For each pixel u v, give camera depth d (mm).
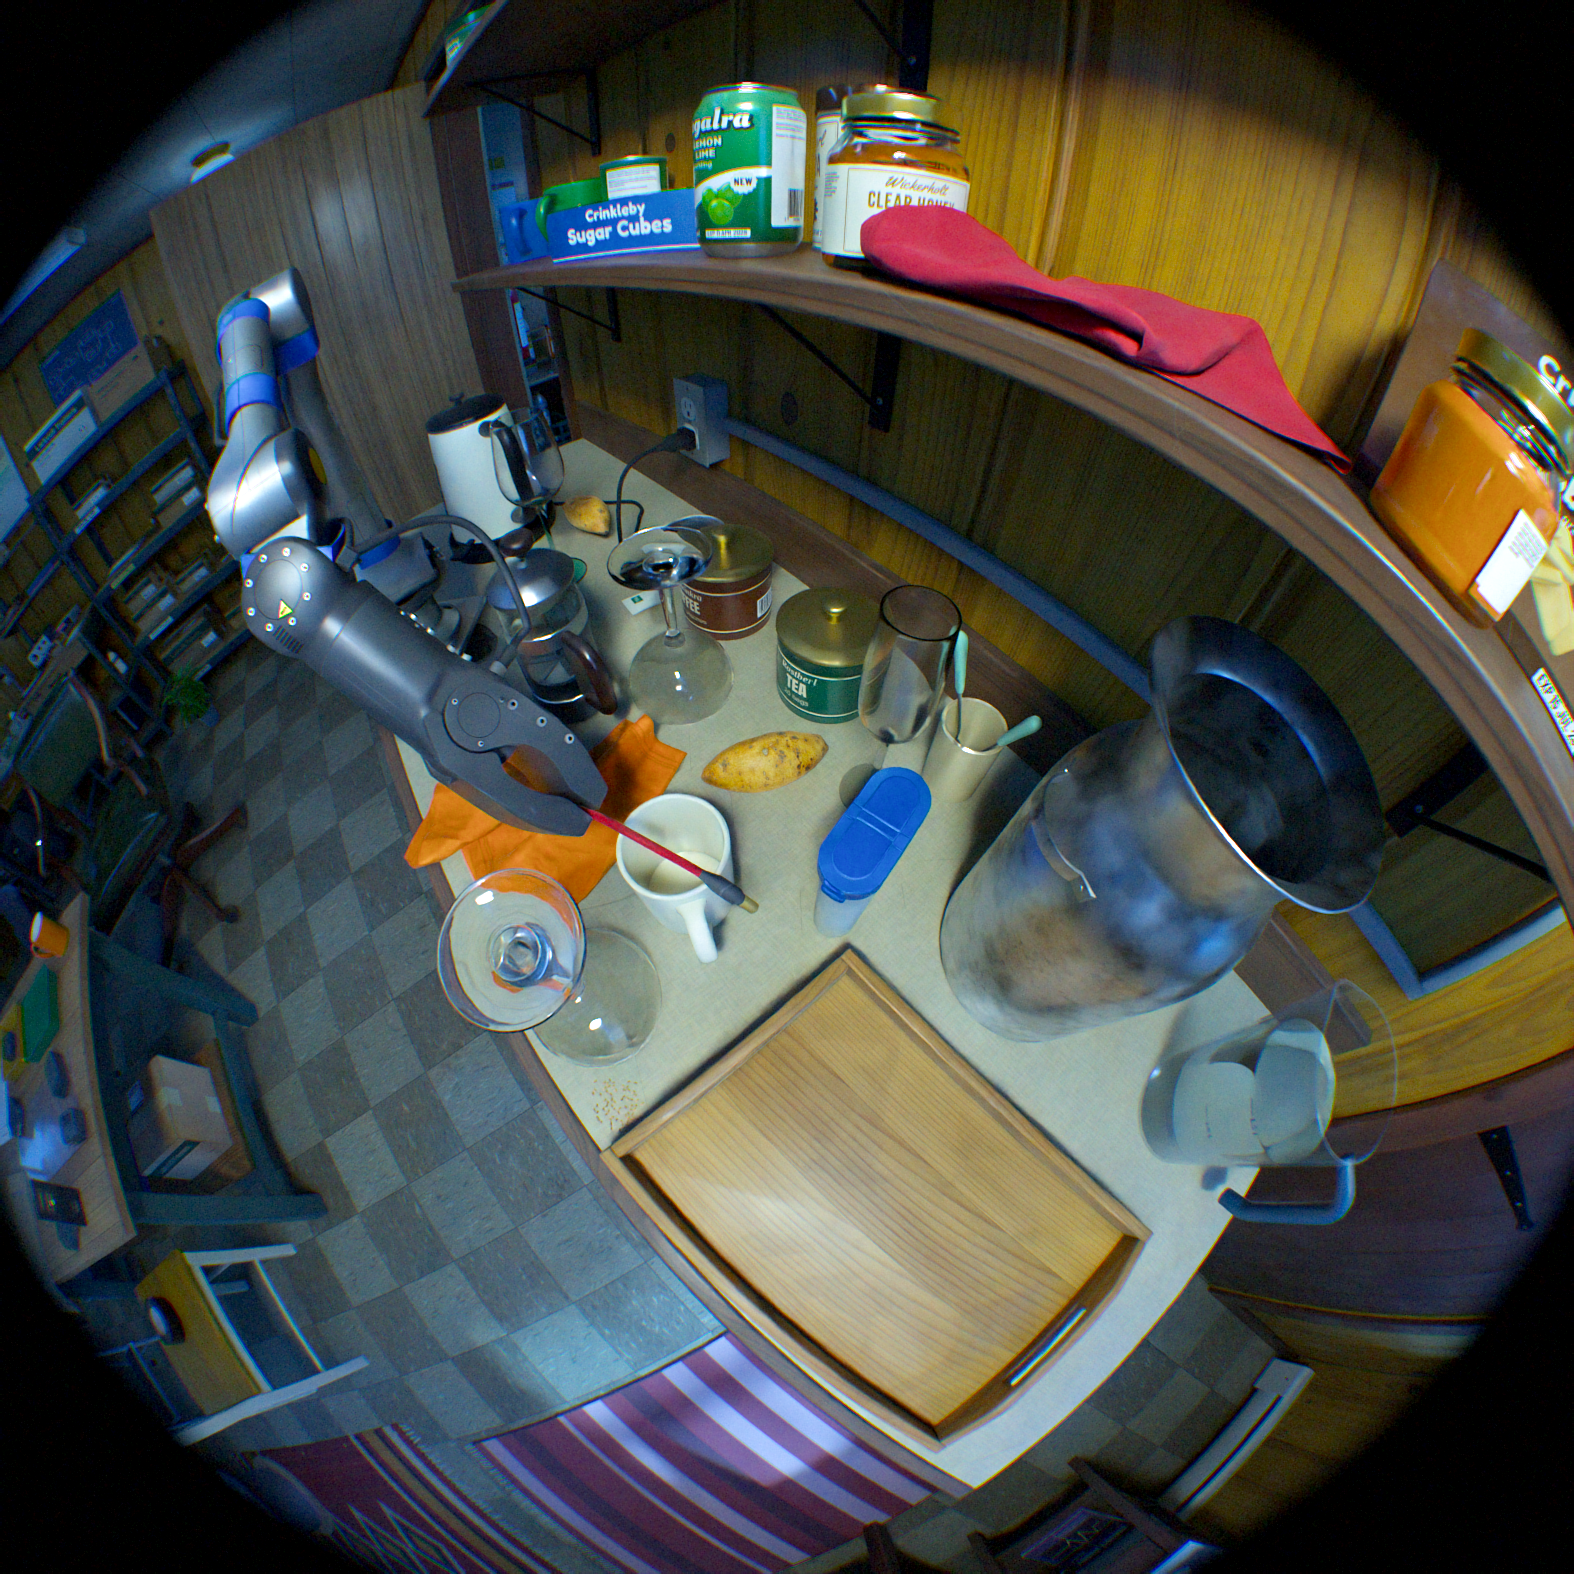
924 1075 355
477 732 283
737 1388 675
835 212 163
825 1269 274
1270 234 106
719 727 535
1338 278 92
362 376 1057
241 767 1544
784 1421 618
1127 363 125
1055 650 437
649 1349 730
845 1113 341
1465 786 151
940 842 470
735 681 568
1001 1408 172
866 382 422
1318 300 112
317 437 311
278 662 1871
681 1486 471
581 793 331
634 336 631
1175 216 143
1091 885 221
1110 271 202
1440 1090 177
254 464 179
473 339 1230
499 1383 605
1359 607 90
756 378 519
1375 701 207
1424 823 177
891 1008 363
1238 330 120
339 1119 944
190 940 1130
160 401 934
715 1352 733
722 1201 303
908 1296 259
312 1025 1074
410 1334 634
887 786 354
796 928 428
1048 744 477
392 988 1172
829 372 441
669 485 776
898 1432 189
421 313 1029
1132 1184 295
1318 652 234
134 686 1463
